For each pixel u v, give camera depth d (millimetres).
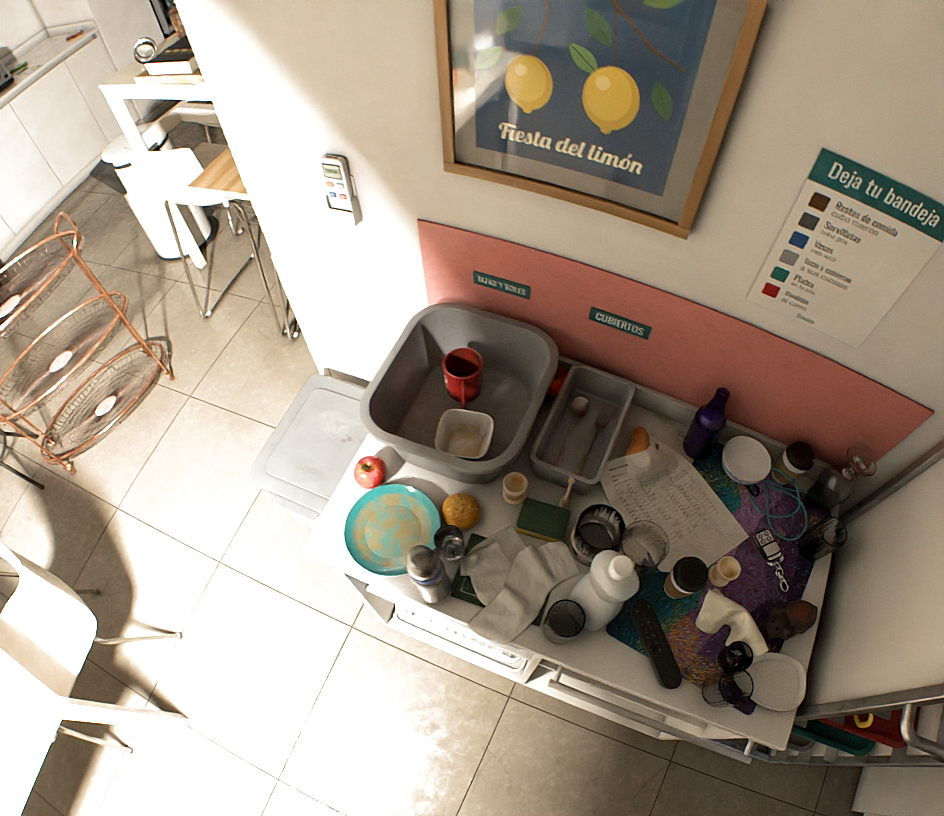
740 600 1031
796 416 995
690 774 1740
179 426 2256
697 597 1036
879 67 417
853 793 1678
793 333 833
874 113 466
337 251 1131
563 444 1153
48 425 2169
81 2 2249
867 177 540
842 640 942
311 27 638
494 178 792
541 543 1082
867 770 1672
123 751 1787
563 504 1089
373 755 1791
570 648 1012
